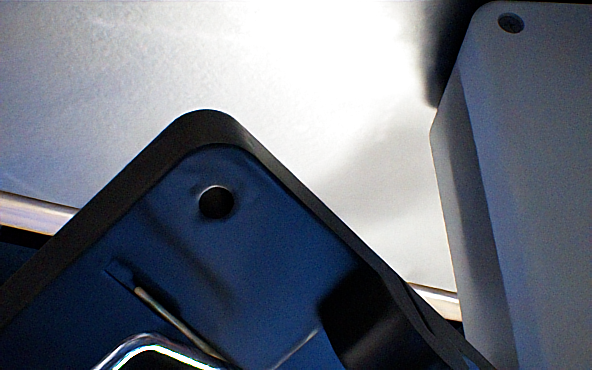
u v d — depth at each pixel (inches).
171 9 10.30
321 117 11.71
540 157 9.59
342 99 11.51
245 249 5.12
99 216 5.09
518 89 9.93
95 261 5.01
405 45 10.96
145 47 10.66
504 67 10.04
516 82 9.97
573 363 8.63
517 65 10.07
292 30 10.66
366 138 12.05
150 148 5.18
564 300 8.91
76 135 11.58
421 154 12.36
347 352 5.14
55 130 11.49
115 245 5.00
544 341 8.76
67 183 12.20
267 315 5.27
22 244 80.62
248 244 5.12
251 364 5.36
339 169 12.44
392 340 5.06
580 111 9.90
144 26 10.44
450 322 95.20
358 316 5.22
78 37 10.47
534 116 9.80
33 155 11.77
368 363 5.08
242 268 5.16
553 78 10.05
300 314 5.31
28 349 5.11
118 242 4.99
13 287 5.25
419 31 10.82
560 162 9.59
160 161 5.02
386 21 10.67
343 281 5.28
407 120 11.87
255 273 5.18
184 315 5.19
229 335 5.28
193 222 5.02
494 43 10.17
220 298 5.19
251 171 4.98
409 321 5.06
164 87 11.13
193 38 10.62
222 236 5.08
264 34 10.67
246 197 5.03
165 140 5.13
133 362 5.24
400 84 11.41
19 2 10.04
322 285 5.27
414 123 11.92
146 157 5.15
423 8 10.57
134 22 10.38
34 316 5.06
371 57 11.05
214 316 5.23
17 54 10.56
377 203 13.01
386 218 13.27
